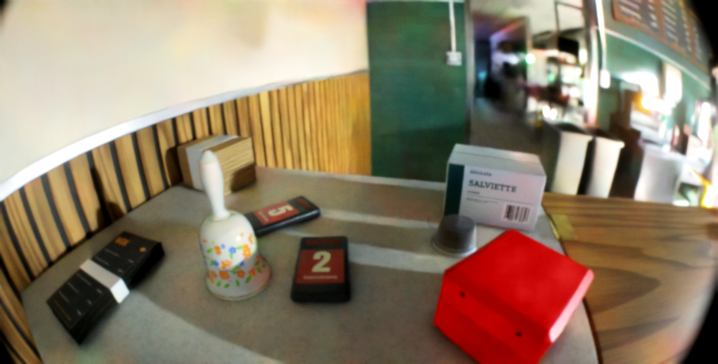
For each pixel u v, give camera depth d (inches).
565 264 7.51
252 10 30.72
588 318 7.63
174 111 22.47
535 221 14.06
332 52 56.26
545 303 6.22
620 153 53.58
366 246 14.63
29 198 8.70
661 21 33.44
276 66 38.17
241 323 9.69
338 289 10.94
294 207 17.60
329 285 11.18
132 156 18.46
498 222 15.19
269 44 35.66
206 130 26.96
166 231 15.79
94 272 9.71
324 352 8.61
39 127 9.42
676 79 36.53
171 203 19.57
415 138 85.31
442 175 86.57
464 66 72.83
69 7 9.03
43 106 9.48
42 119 9.59
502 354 6.40
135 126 18.42
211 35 25.32
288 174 24.39
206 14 23.79
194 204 19.43
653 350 3.75
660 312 5.17
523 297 6.68
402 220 16.84
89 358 5.65
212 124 27.71
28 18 5.43
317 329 9.63
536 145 160.34
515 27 262.58
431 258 13.33
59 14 8.37
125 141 17.59
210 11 24.20
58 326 6.16
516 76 286.92
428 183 21.58
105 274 9.81
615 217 13.83
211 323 9.48
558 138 53.37
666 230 10.21
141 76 18.27
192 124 25.37
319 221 17.13
